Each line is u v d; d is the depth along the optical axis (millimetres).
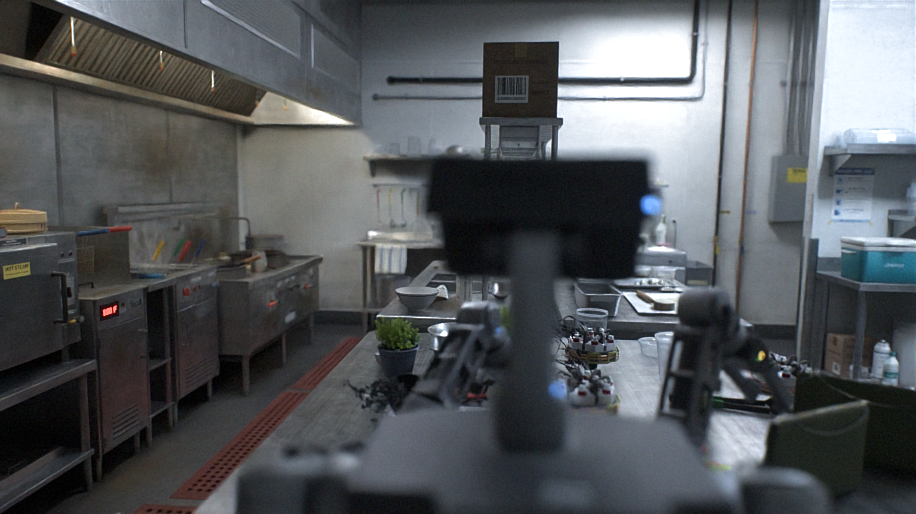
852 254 3785
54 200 3701
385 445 539
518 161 526
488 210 507
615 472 399
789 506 537
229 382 4515
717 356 957
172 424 3614
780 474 562
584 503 359
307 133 6211
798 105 5735
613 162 512
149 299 3583
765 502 543
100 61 3772
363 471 490
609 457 422
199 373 3869
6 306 2373
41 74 3358
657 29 5822
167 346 3550
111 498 2851
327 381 1852
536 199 506
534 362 511
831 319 4227
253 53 3478
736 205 5935
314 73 4543
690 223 5989
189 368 3744
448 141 6101
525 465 407
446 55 6013
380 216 6240
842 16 4014
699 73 5833
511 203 507
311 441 1422
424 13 5987
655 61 5852
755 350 988
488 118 2459
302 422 1534
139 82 4236
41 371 2691
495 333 1119
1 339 2354
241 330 4121
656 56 5849
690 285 5484
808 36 5717
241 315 4110
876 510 1152
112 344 3013
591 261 586
